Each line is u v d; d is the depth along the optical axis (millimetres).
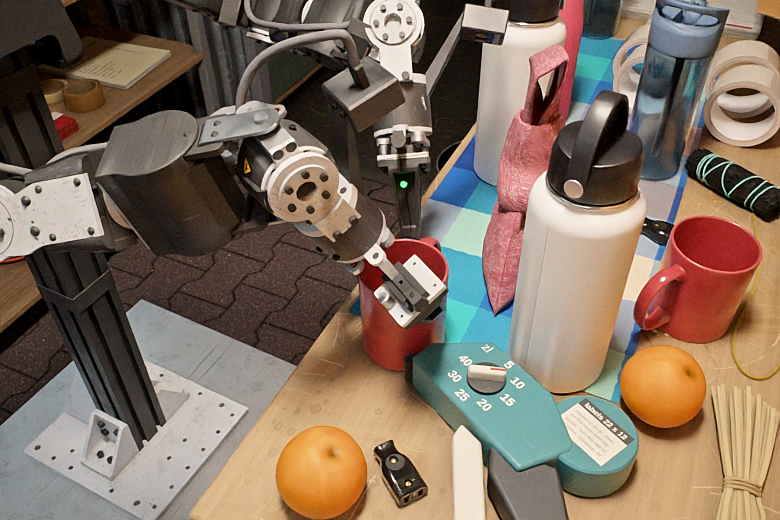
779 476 605
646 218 831
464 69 2961
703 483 601
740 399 640
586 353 630
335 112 517
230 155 531
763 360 697
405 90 673
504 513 558
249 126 484
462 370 637
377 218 572
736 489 580
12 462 1086
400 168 659
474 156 919
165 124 509
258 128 480
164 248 547
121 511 1026
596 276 566
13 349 1872
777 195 831
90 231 507
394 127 660
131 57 2096
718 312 682
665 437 634
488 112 845
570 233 543
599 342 628
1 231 516
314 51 732
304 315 1954
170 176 486
